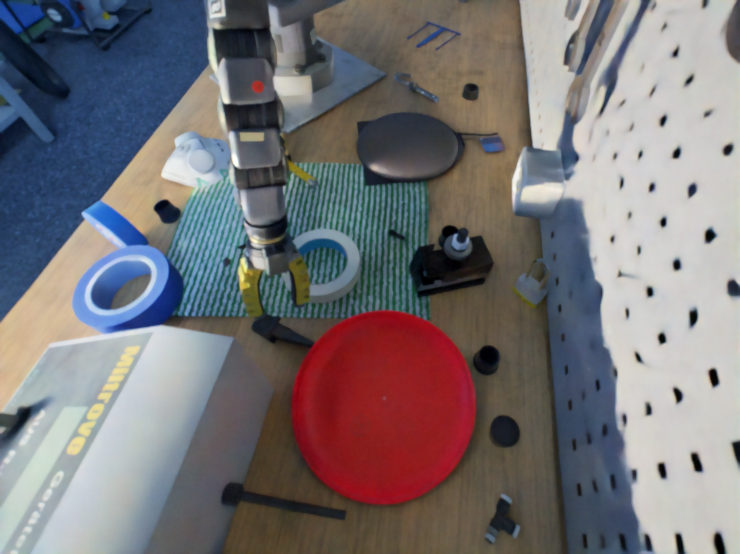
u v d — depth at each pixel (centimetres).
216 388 35.1
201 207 67.8
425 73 94.5
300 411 48.2
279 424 48.1
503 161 76.9
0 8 281.0
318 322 56.2
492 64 97.6
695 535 23.9
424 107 86.5
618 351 35.2
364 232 65.4
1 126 182.1
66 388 39.6
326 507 42.9
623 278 36.0
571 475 41.3
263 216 42.8
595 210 44.0
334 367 52.3
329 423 48.2
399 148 74.3
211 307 56.7
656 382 29.2
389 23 108.9
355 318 54.6
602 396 37.0
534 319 57.2
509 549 41.5
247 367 41.3
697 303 26.0
